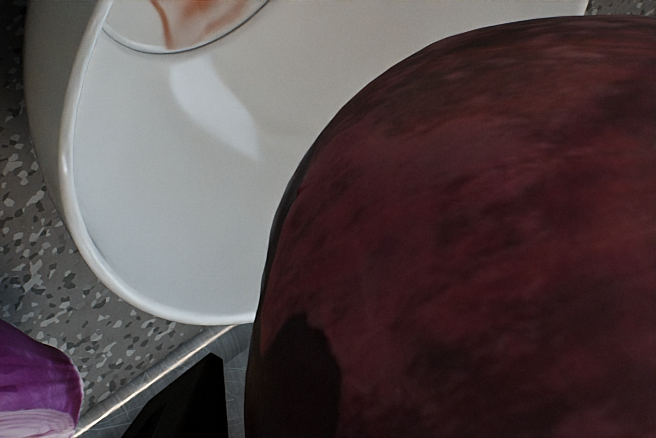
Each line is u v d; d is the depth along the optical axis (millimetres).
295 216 150
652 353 128
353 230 143
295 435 142
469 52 151
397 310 136
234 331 539
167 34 440
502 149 138
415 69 153
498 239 134
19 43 423
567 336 129
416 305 135
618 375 128
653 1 584
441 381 132
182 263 425
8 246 461
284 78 458
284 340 145
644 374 128
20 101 434
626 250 131
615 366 128
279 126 457
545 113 140
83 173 407
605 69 142
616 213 132
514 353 130
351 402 137
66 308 490
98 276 382
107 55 425
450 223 136
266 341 147
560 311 130
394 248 138
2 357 411
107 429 527
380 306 137
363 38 460
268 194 451
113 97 427
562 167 136
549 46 147
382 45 460
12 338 421
